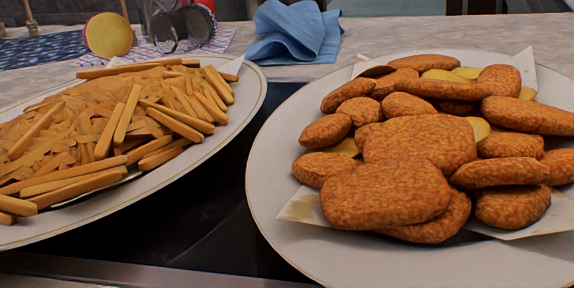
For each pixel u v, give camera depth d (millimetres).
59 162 402
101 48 824
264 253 349
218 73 592
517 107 417
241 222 385
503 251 291
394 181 322
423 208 298
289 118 485
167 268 341
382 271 281
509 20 853
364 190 320
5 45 1000
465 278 271
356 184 328
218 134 468
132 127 447
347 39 832
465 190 332
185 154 440
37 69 827
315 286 314
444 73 517
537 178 316
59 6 2976
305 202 343
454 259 289
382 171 333
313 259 293
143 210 412
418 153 352
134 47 889
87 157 412
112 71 543
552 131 399
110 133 427
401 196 308
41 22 3061
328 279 275
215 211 402
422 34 820
